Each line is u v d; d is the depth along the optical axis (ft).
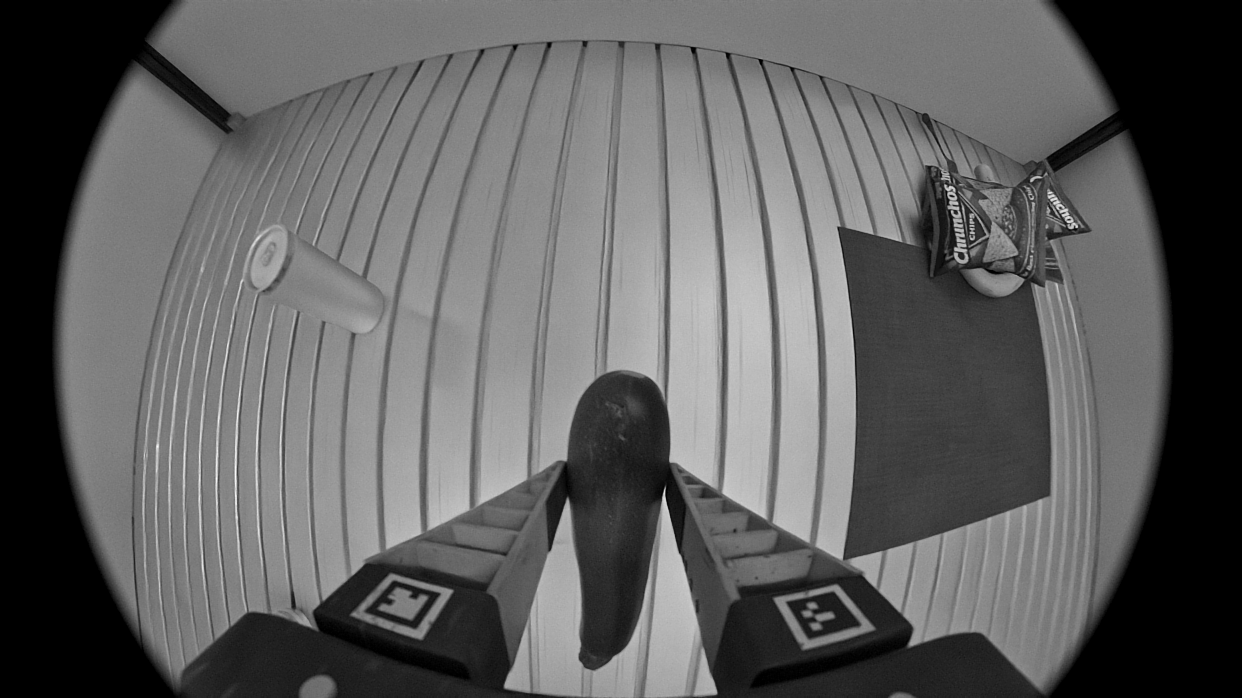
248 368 1.067
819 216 1.195
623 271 1.140
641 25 1.284
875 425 1.038
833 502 0.998
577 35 1.356
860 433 1.034
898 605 0.900
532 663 0.920
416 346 1.092
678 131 1.258
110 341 0.848
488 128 1.264
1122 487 0.802
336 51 1.178
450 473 1.017
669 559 0.973
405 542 0.270
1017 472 0.977
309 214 1.205
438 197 1.199
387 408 1.052
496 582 0.236
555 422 1.052
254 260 0.624
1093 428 1.008
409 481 1.008
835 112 1.355
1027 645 0.782
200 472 0.968
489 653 0.186
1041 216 0.723
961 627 0.849
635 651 0.904
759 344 1.099
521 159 1.227
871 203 1.219
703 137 1.254
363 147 1.270
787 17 1.095
